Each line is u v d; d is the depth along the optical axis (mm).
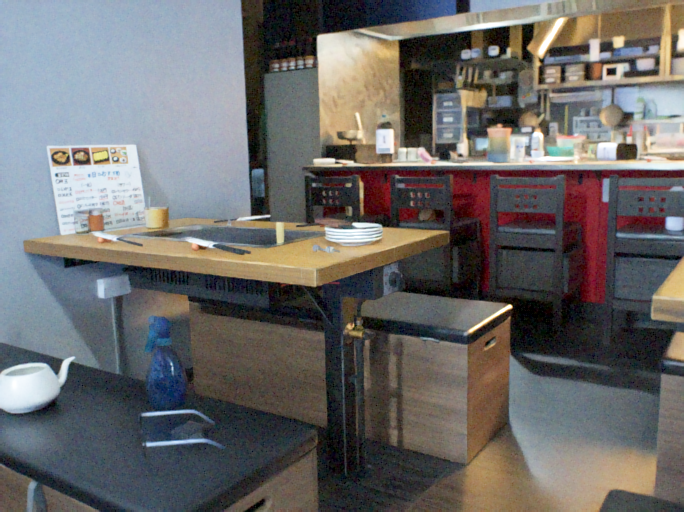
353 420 1914
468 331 1903
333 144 4497
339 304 1821
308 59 4328
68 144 2213
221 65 2791
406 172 4039
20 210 2086
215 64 2761
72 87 2210
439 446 2009
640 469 1908
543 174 3568
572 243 3536
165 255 1713
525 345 3128
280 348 2318
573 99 5919
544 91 6007
